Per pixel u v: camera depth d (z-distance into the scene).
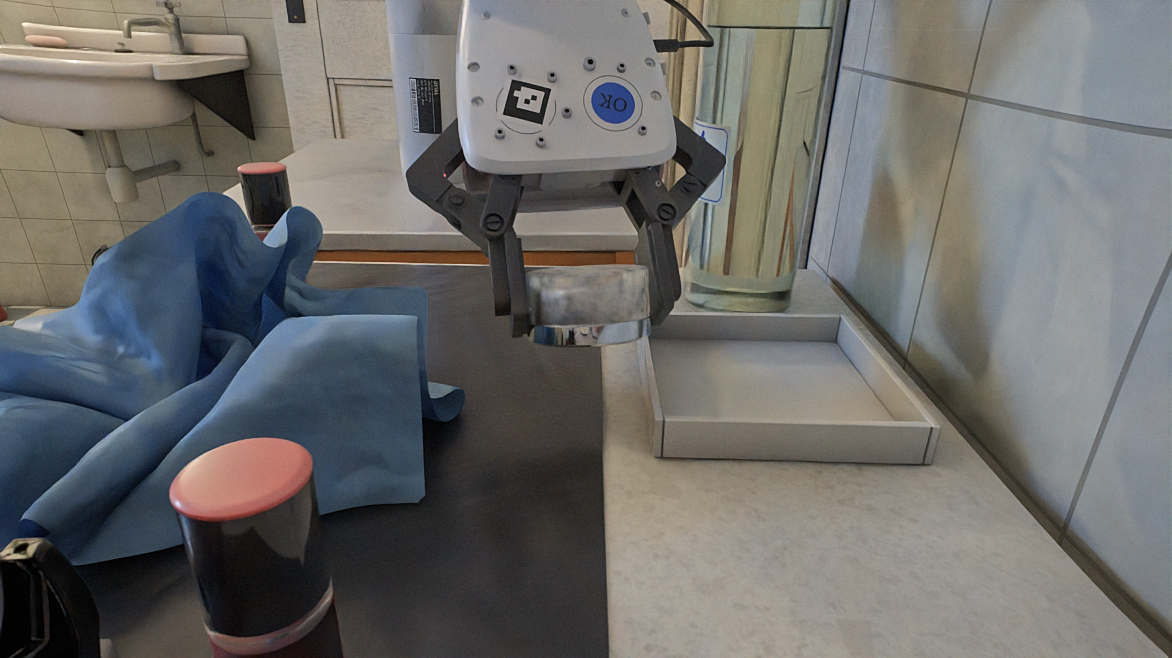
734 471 0.299
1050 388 0.291
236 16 2.002
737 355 0.391
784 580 0.242
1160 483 0.239
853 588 0.240
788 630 0.223
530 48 0.322
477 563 0.246
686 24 1.460
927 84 0.400
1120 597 0.256
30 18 2.020
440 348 0.401
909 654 0.216
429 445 0.311
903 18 0.432
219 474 0.162
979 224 0.344
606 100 0.320
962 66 0.363
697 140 0.341
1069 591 0.241
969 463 0.308
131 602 0.229
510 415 0.335
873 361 0.358
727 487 0.288
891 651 0.217
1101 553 0.264
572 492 0.282
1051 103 0.294
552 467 0.297
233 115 2.007
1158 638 0.244
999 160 0.329
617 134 0.318
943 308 0.377
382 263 0.536
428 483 0.287
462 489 0.283
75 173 2.193
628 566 0.247
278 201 0.475
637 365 0.386
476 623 0.222
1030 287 0.305
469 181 0.354
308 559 0.169
